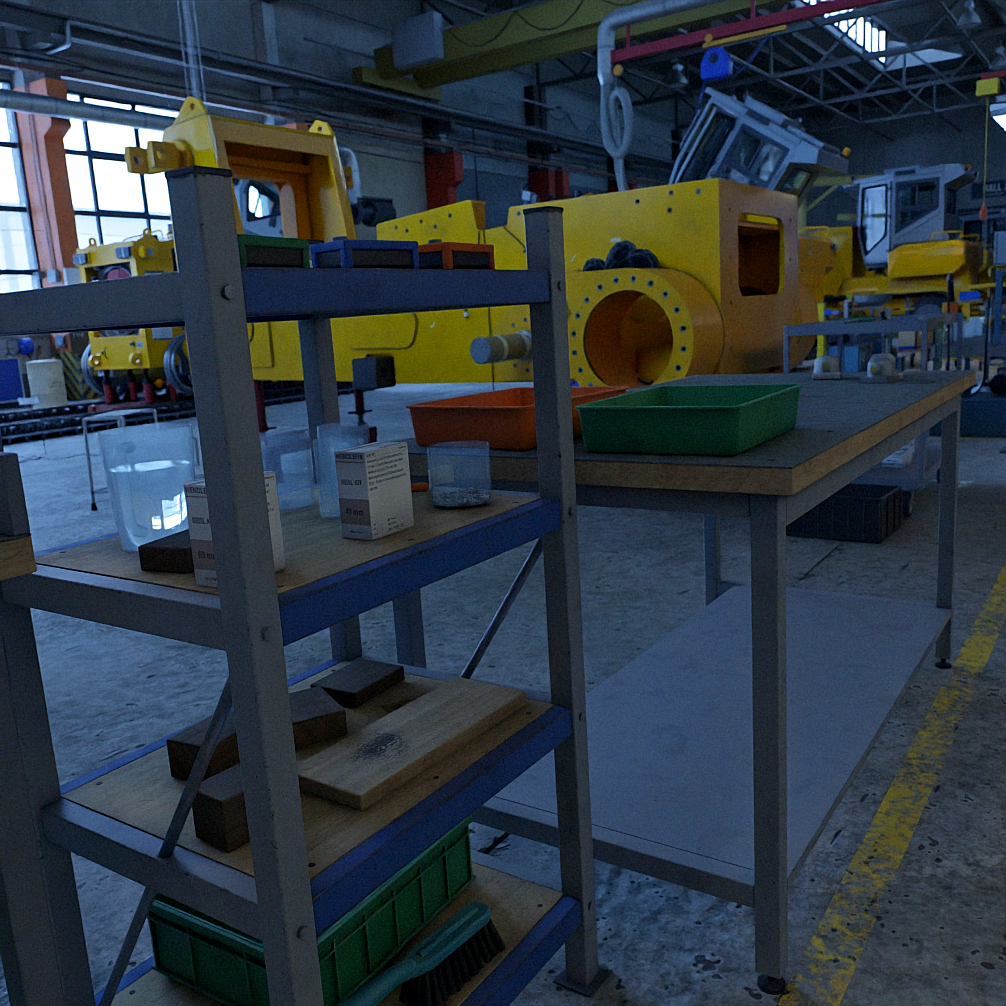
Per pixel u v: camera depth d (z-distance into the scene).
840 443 1.448
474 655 1.514
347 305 0.968
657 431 1.410
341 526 1.178
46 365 15.630
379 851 1.061
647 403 1.693
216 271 0.826
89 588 1.036
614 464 1.401
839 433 1.527
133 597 0.991
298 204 7.348
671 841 1.576
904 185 17.716
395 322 5.629
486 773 1.232
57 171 17.145
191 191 0.808
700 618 2.684
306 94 23.031
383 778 1.178
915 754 2.189
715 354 4.487
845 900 1.678
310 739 1.333
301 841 0.953
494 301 1.185
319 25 23.251
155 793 1.224
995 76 5.737
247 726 0.911
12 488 0.909
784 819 1.420
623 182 14.531
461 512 1.291
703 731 1.974
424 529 1.200
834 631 2.513
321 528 1.245
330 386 1.590
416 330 5.563
